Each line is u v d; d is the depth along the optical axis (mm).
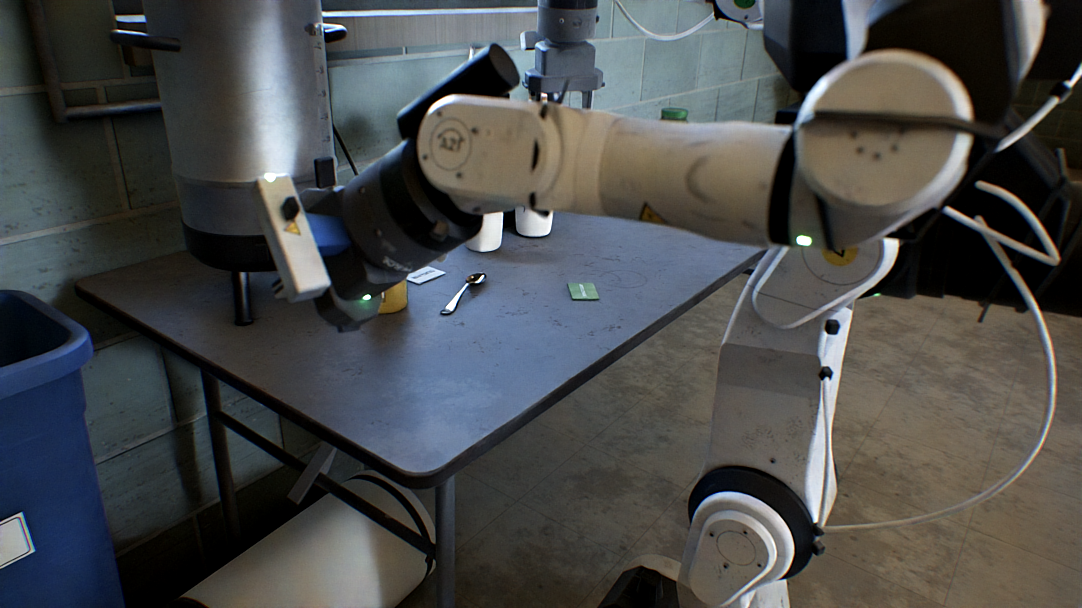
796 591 1550
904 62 334
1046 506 1834
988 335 2735
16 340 1019
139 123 1133
